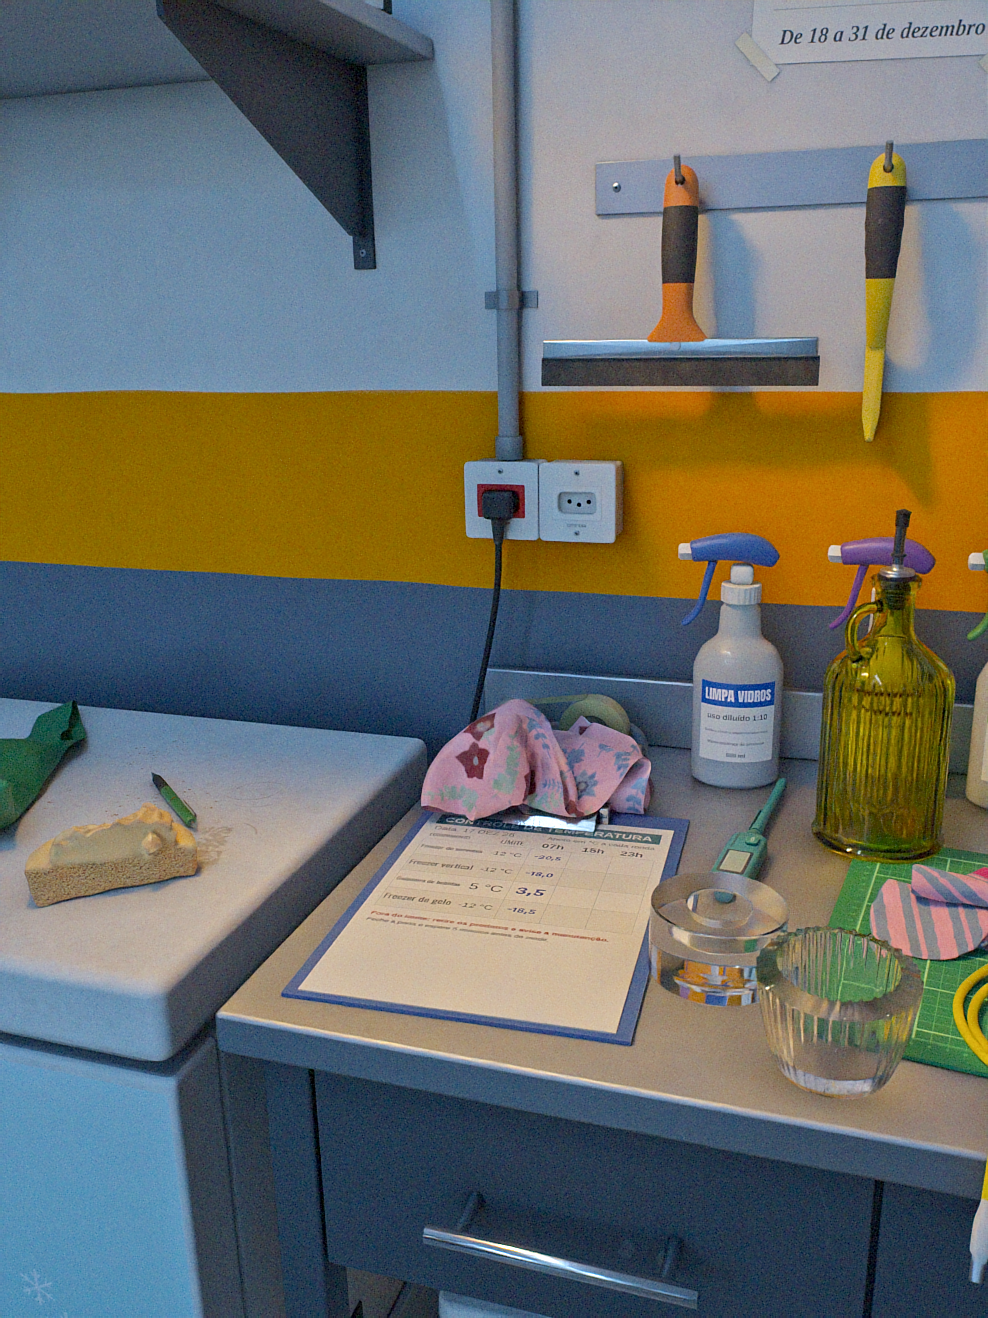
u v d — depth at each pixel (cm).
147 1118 80.1
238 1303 89.5
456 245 112.8
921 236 100.1
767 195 102.6
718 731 106.5
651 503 113.9
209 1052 82.7
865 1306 70.4
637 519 114.8
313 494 125.1
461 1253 76.7
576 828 99.0
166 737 121.5
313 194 105.3
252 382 123.6
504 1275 76.0
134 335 126.4
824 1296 68.8
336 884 101.5
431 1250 77.4
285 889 92.1
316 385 121.4
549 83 106.0
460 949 80.9
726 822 101.0
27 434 134.3
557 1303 75.3
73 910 86.2
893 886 85.1
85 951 80.6
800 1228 68.0
